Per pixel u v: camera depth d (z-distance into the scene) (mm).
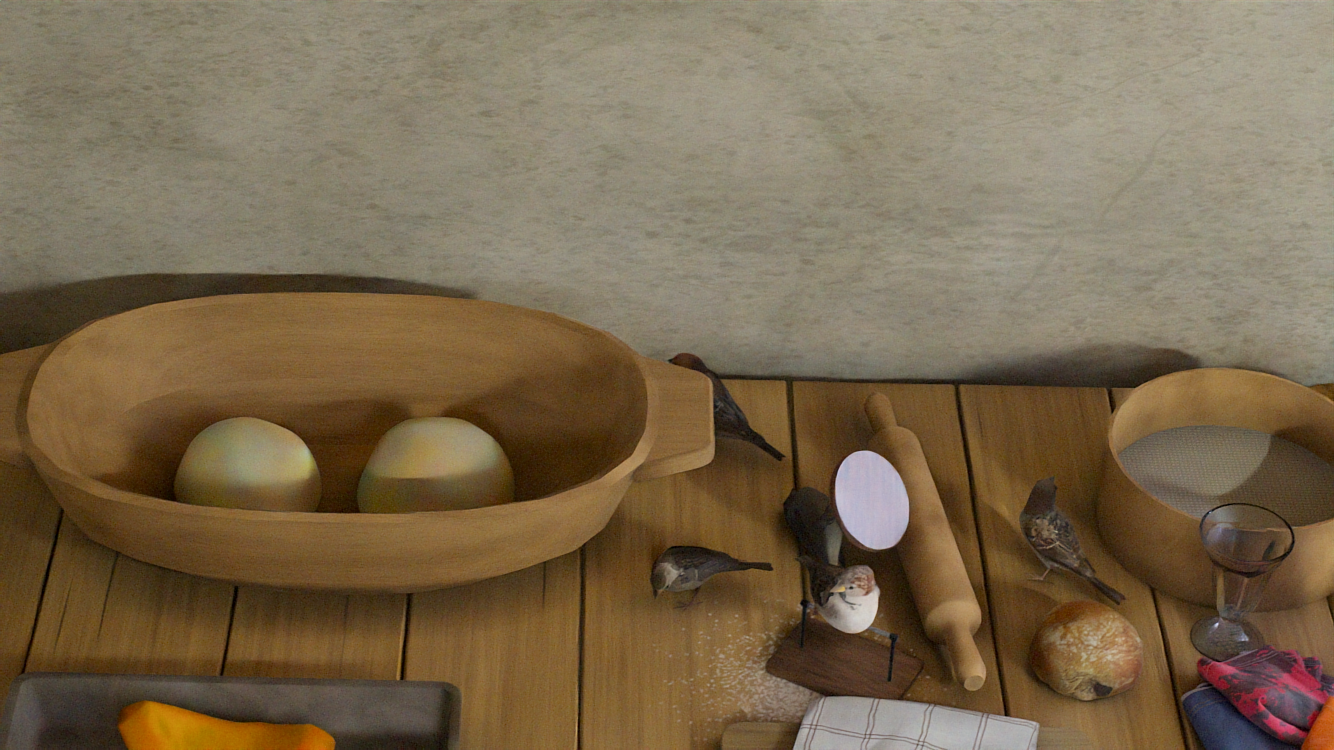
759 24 2810
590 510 2651
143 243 2946
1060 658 2619
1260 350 3032
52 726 2557
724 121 2871
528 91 2850
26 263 2958
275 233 2941
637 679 2638
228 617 2692
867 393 3008
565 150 2888
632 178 2907
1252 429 2928
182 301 2847
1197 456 2888
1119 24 2812
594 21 2806
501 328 2860
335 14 2799
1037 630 2657
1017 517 2848
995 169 2904
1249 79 2847
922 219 2937
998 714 2616
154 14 2797
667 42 2820
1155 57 2833
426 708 2560
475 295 2985
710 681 2639
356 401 2887
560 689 2624
